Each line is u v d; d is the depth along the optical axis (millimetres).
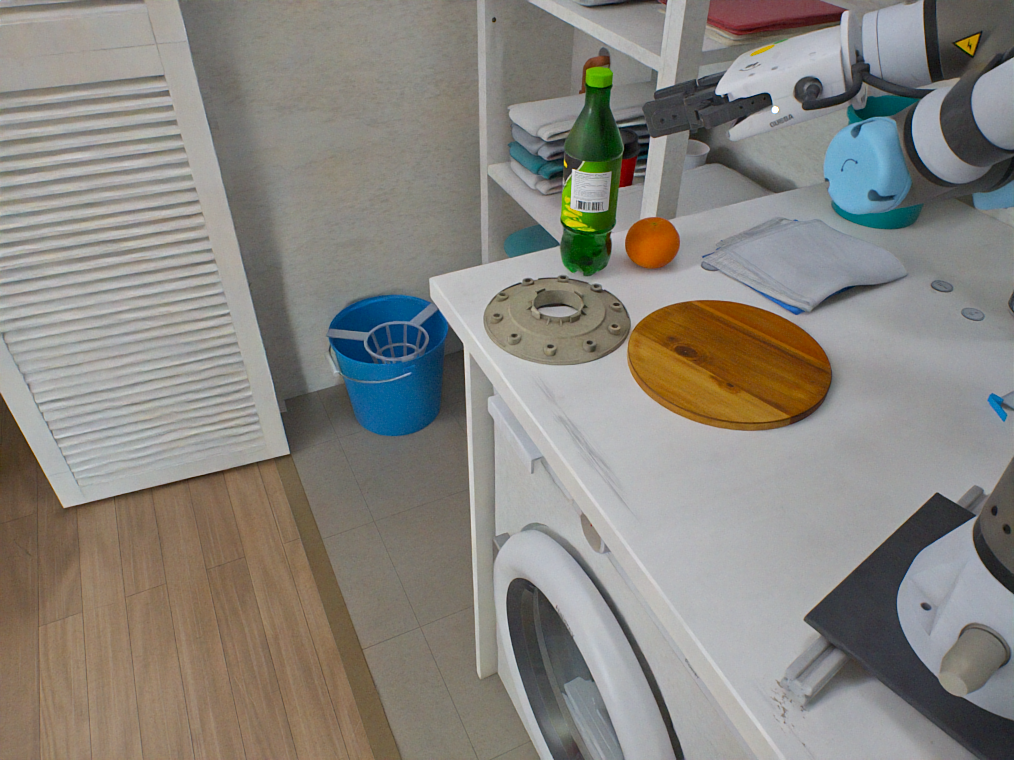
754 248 941
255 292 1841
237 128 1653
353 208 1877
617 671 814
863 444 699
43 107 1307
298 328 2010
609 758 1082
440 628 1583
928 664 502
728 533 621
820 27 1010
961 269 928
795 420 718
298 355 2060
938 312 859
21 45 1232
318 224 1863
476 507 1178
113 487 1816
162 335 1626
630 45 990
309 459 1950
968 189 543
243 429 1850
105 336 1596
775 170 1370
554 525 960
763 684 523
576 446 697
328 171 1795
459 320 850
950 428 716
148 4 1258
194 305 1610
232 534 1768
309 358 2080
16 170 1353
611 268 928
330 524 1790
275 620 1598
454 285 899
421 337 2089
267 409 1833
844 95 568
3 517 1805
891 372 778
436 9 1684
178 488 1875
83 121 1337
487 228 1613
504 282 904
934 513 603
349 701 1464
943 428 716
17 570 1691
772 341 800
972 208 1047
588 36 1800
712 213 1035
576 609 858
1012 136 449
